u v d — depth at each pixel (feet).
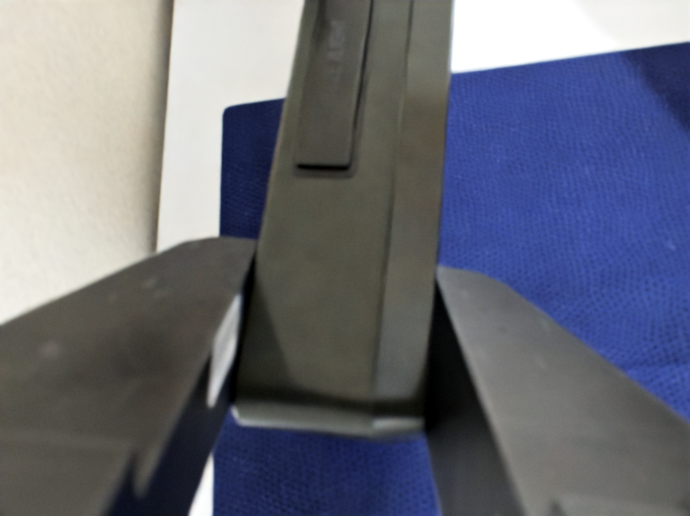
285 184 0.363
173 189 0.650
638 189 0.562
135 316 0.263
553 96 0.614
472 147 0.607
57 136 0.516
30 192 0.470
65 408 0.196
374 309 0.324
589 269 0.541
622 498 0.193
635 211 0.555
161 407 0.203
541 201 0.573
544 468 0.202
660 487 0.202
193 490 0.253
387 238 0.339
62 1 0.547
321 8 0.409
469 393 0.257
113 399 0.204
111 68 0.630
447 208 0.586
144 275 0.306
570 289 0.537
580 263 0.545
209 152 0.661
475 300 0.338
